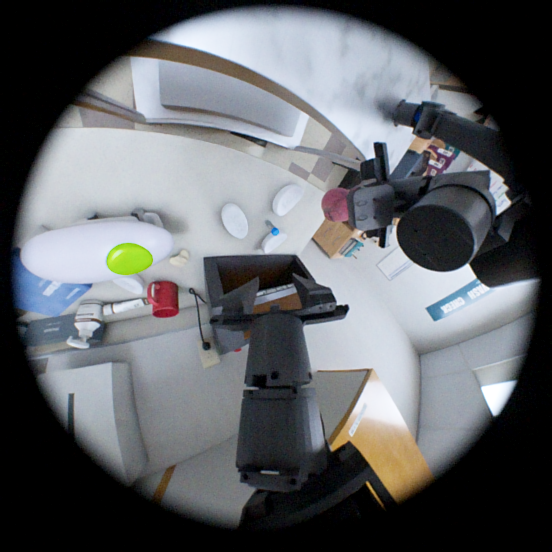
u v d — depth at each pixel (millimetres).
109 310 194
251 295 160
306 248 1376
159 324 364
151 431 137
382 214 94
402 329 1137
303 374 63
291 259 543
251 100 322
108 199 92
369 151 220
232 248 335
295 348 77
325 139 784
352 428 147
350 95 100
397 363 709
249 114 377
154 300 244
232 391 337
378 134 178
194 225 222
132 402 158
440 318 765
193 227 224
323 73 70
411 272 1061
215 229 258
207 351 376
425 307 921
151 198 136
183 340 387
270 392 51
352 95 100
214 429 222
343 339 706
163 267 253
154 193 134
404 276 1137
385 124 155
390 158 260
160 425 162
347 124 150
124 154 71
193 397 270
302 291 148
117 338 244
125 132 55
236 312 126
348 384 286
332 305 113
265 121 431
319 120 157
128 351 252
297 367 65
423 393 498
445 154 395
